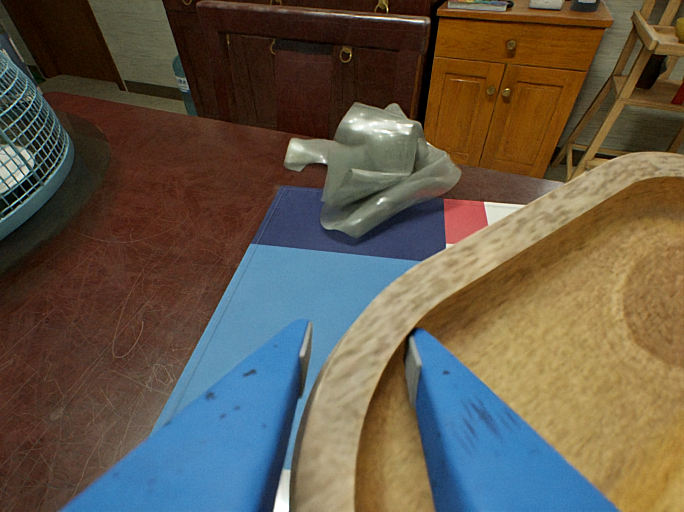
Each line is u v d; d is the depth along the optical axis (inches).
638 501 4.58
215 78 29.19
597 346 5.44
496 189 19.27
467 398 3.12
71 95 30.05
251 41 68.96
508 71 58.07
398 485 4.15
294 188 19.38
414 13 55.74
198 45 73.88
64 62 121.83
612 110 53.30
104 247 16.31
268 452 2.44
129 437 10.39
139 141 23.84
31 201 15.67
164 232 17.02
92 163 21.82
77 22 108.72
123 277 14.95
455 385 3.29
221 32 26.93
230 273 15.04
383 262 15.24
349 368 3.78
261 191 19.41
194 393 11.20
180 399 11.06
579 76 54.97
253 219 17.66
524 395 4.90
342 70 65.82
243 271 14.96
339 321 13.09
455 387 3.26
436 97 64.94
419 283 4.38
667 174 6.21
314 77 25.96
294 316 13.27
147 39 97.94
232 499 2.06
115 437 10.39
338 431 3.50
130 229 17.22
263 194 19.20
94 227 17.36
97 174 20.89
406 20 21.43
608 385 5.20
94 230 17.20
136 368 11.96
